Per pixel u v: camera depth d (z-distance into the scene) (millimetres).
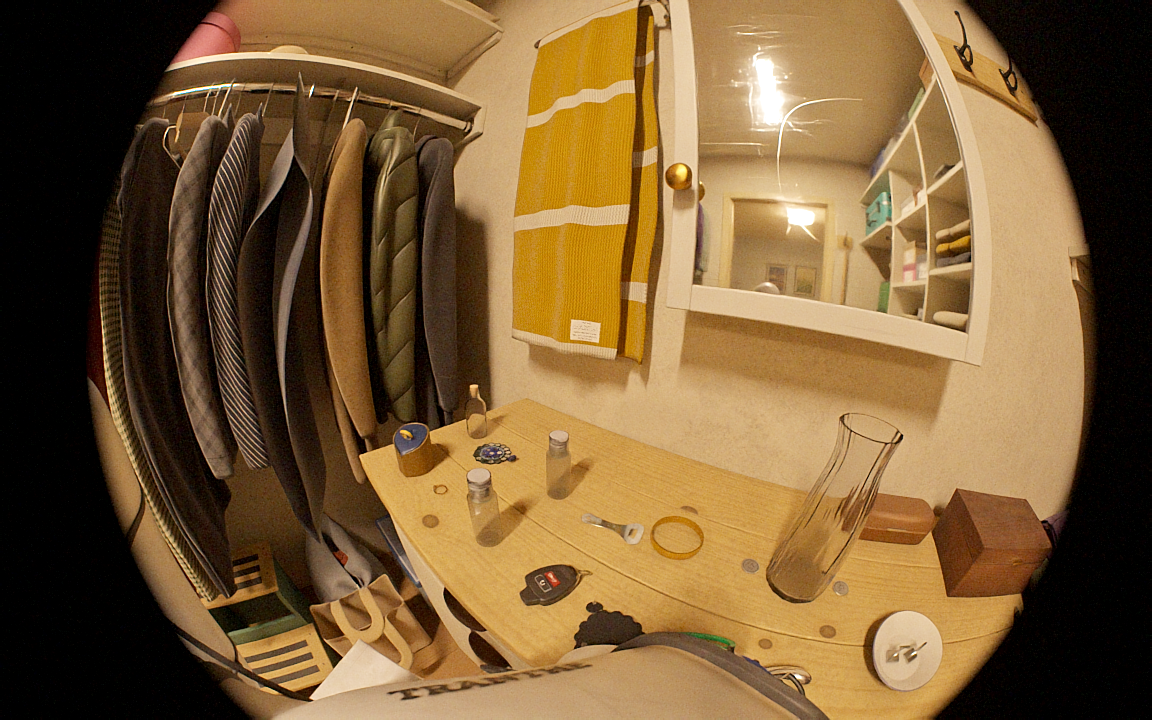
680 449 512
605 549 298
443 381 607
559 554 287
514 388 761
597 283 465
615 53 368
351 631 372
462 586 223
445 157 499
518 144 640
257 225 303
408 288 503
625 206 419
